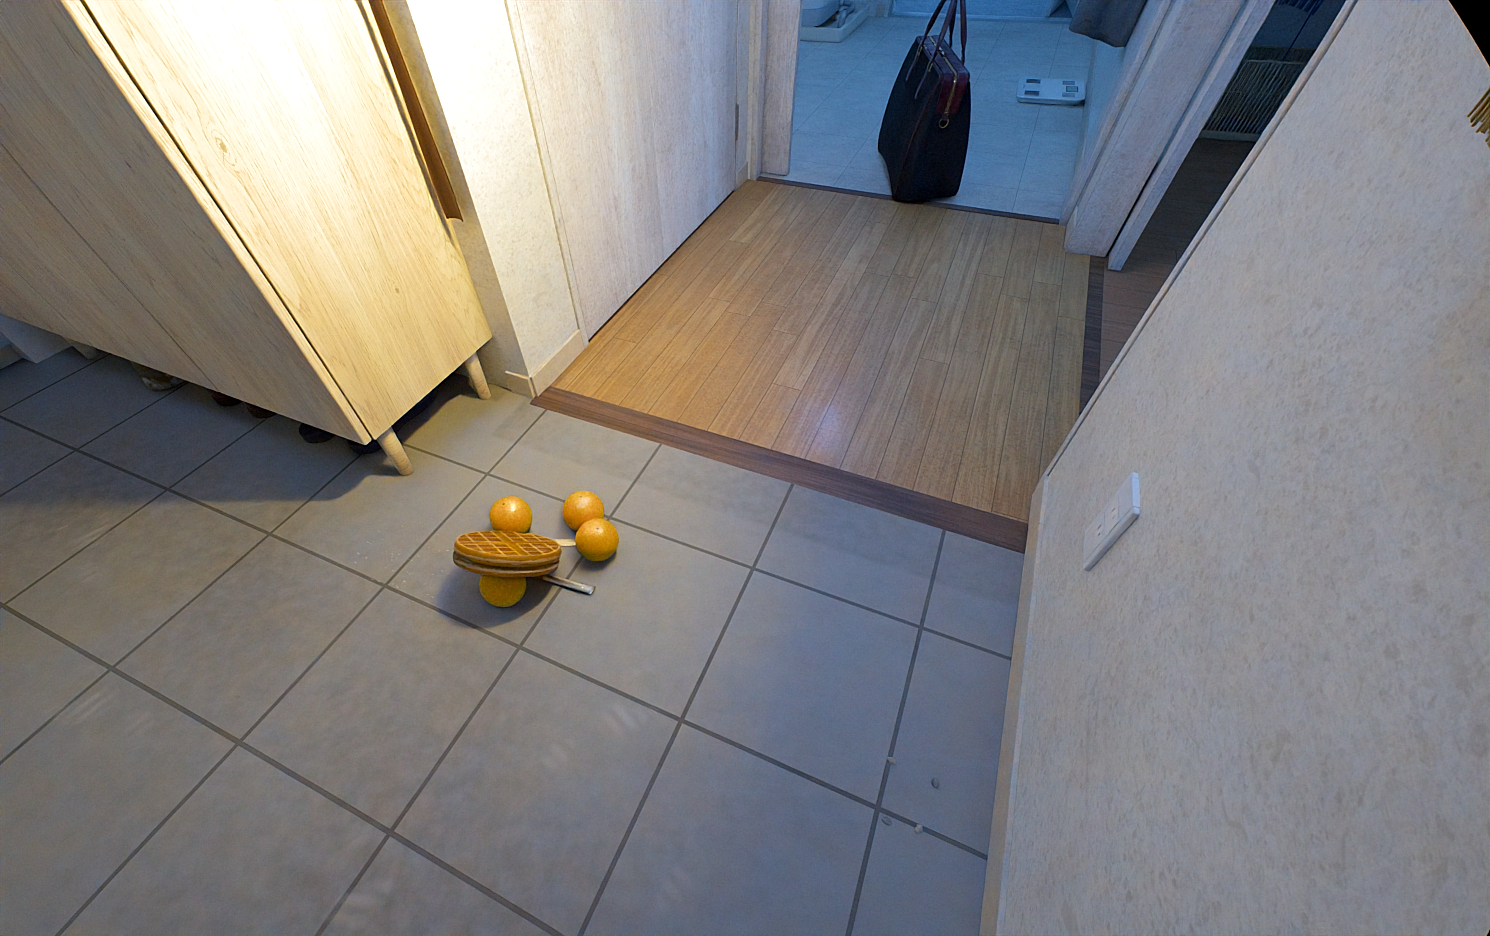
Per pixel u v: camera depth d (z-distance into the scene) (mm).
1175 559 554
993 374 1385
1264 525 447
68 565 1104
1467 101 385
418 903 743
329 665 956
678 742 861
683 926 718
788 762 838
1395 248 414
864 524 1110
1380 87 494
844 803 801
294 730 889
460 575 1063
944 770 825
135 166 742
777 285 1670
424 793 825
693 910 728
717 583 1036
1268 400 496
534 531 1123
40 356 1526
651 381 1406
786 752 847
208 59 709
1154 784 475
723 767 836
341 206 899
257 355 987
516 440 1288
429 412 1358
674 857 766
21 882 775
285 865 775
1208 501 532
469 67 951
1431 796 273
